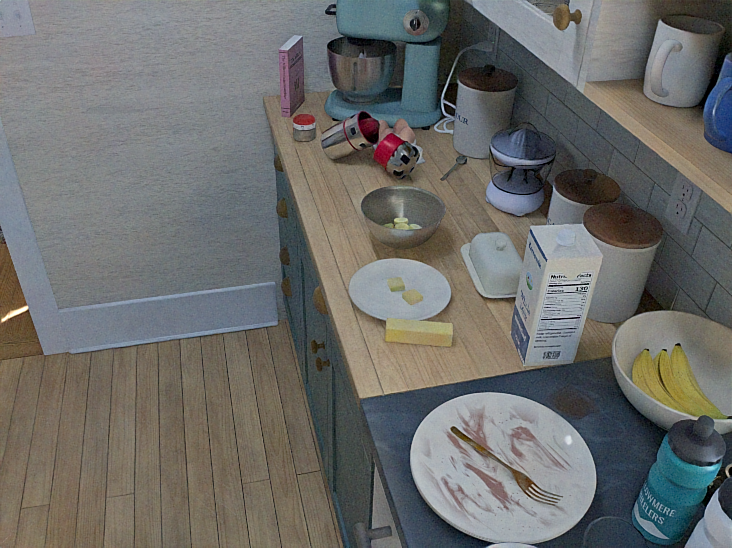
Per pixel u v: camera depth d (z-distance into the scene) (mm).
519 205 1585
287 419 2280
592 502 986
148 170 2189
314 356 1949
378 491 1218
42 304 2357
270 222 2414
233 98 2121
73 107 2014
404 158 1667
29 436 2186
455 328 1285
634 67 931
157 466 2111
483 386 1167
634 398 1041
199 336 2592
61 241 2258
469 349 1240
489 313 1322
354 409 1356
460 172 1771
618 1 867
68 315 2409
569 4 937
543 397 1150
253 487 2062
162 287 2461
